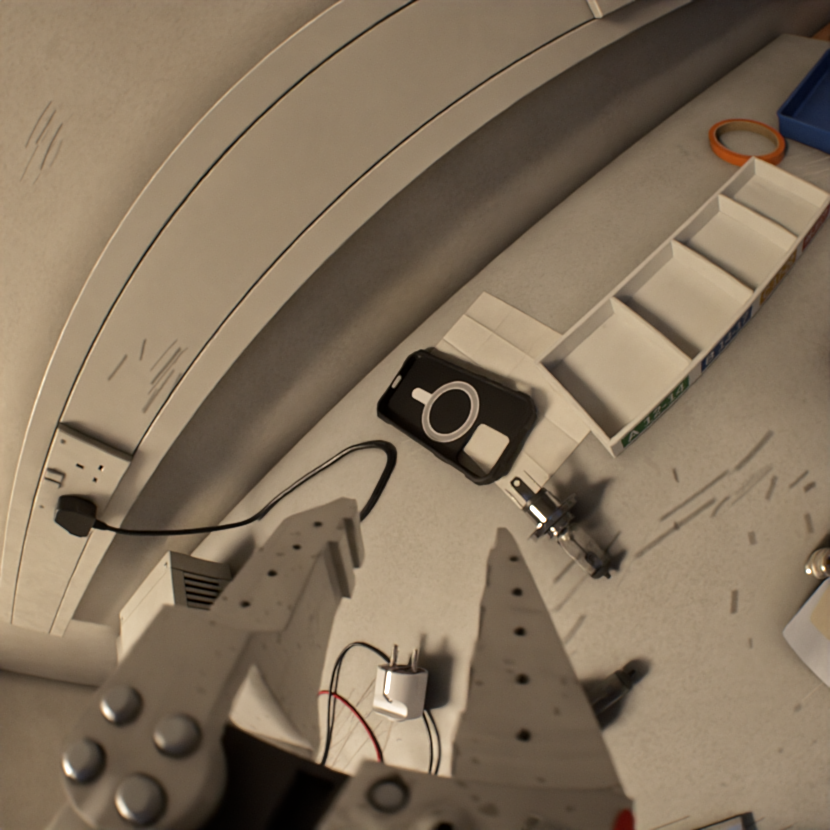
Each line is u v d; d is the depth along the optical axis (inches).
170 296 10.17
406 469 14.12
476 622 10.39
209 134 7.64
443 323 15.99
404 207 13.33
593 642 8.33
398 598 12.15
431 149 10.36
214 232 9.58
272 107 7.88
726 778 4.42
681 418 9.29
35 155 6.25
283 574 2.82
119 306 9.50
